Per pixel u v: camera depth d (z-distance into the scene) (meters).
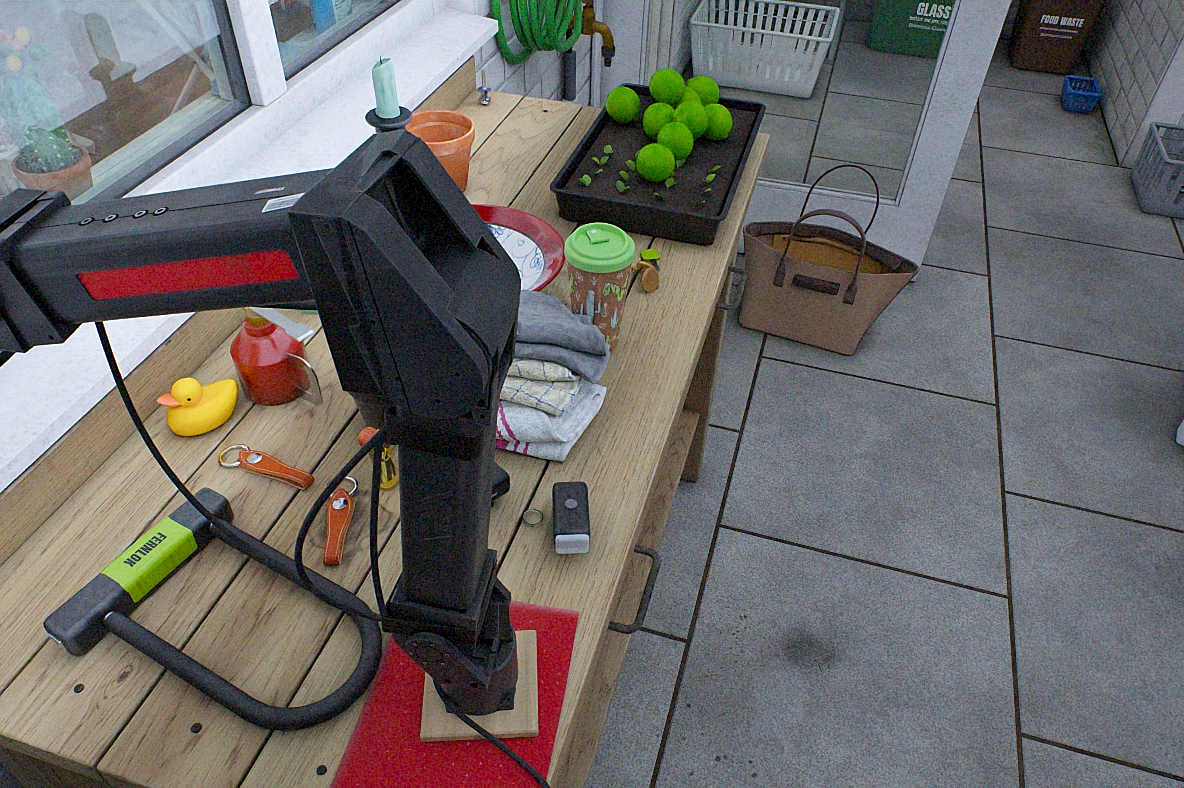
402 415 0.463
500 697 0.669
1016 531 1.896
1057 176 3.108
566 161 1.260
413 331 0.399
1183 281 2.632
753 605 1.738
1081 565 1.832
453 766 0.656
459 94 1.507
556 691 0.703
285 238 0.395
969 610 1.742
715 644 1.670
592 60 2.321
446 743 0.669
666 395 0.974
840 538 1.869
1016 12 4.023
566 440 0.879
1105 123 3.451
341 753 0.664
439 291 0.398
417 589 0.574
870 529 1.889
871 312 2.262
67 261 0.426
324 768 0.653
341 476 0.493
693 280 1.142
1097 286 2.601
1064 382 2.270
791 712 1.571
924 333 2.409
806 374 2.267
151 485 0.858
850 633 1.696
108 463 0.878
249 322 0.903
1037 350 2.366
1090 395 2.234
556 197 1.216
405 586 0.576
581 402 0.926
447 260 0.438
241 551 0.783
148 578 0.748
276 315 0.884
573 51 2.080
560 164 1.369
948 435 2.112
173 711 0.686
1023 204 2.953
